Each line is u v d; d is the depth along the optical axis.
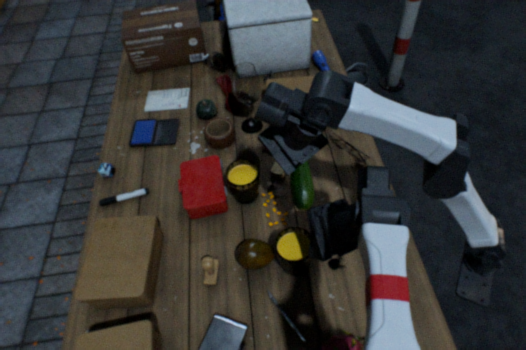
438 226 1.799
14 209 1.965
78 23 3.102
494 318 1.528
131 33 1.280
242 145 1.136
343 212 0.675
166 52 1.336
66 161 2.158
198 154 1.121
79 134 2.290
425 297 0.832
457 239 1.753
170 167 1.095
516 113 2.247
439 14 2.958
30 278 1.728
